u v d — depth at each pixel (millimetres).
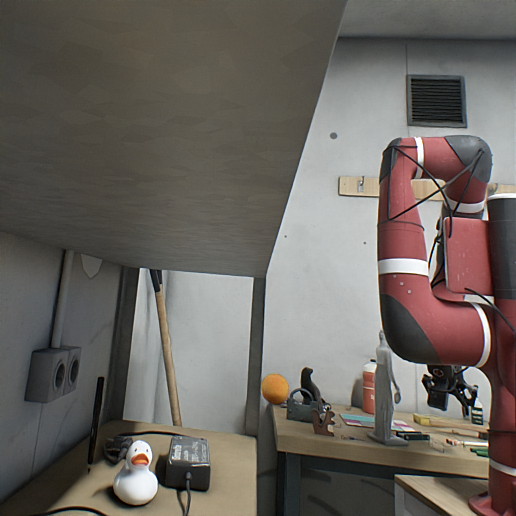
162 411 1946
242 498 845
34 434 877
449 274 1045
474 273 1042
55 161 279
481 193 1178
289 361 1940
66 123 212
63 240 762
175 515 756
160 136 218
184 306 2047
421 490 1014
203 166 261
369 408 1756
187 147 230
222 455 1068
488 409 1814
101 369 1243
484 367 1026
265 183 285
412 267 1071
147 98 177
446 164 1150
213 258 842
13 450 803
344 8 114
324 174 2129
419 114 2141
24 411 834
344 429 1491
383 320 1077
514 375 930
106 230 582
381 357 1440
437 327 1015
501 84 2145
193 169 269
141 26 129
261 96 166
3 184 359
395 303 1056
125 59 148
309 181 2129
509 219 1024
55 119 208
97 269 1169
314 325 1966
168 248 736
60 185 344
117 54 146
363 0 2017
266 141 211
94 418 910
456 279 1040
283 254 2057
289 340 1962
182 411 1937
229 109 180
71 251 959
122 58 148
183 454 908
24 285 811
